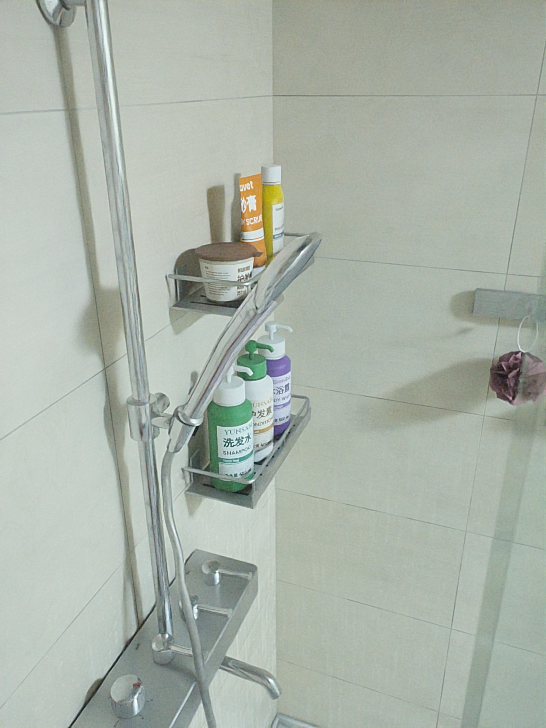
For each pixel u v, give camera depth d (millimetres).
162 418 760
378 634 1603
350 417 1371
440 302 1195
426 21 1018
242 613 1018
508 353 1159
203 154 931
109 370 780
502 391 1132
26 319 628
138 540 915
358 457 1406
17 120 581
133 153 762
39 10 589
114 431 811
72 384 714
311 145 1163
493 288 1149
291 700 1833
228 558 1085
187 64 852
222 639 944
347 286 1250
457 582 1447
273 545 1590
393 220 1164
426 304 1206
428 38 1026
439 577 1460
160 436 931
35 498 682
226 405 965
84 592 801
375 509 1448
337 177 1169
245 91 1038
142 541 927
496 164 1064
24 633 700
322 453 1438
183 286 916
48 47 605
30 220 614
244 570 1059
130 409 758
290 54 1113
